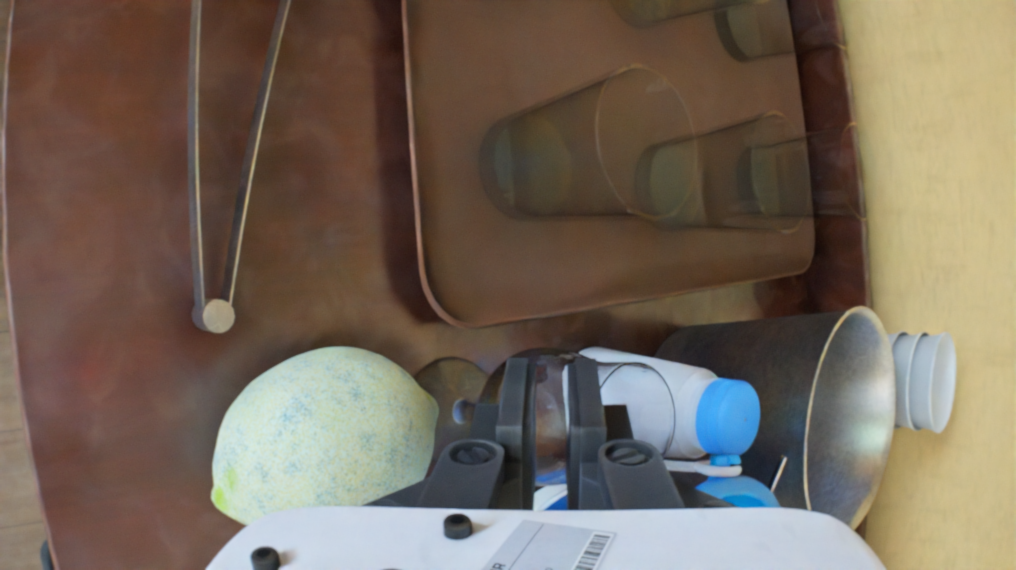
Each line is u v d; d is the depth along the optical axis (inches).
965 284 19.54
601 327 16.56
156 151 10.26
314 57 12.04
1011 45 17.04
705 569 3.22
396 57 13.14
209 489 10.71
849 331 16.30
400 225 13.18
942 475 20.37
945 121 19.50
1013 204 17.87
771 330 15.39
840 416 17.43
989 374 18.94
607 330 16.69
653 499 4.48
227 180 11.06
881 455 16.24
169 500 10.25
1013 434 18.18
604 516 3.86
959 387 19.87
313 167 12.06
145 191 10.16
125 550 9.68
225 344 11.01
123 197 9.92
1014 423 18.16
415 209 12.57
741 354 15.34
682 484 5.03
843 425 17.32
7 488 32.86
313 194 12.06
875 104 21.52
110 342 9.76
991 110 18.07
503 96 14.48
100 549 9.40
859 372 16.93
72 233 9.38
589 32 16.17
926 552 20.75
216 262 10.93
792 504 13.65
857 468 16.49
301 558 3.39
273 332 11.56
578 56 15.91
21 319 8.82
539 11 15.17
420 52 13.07
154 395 10.20
